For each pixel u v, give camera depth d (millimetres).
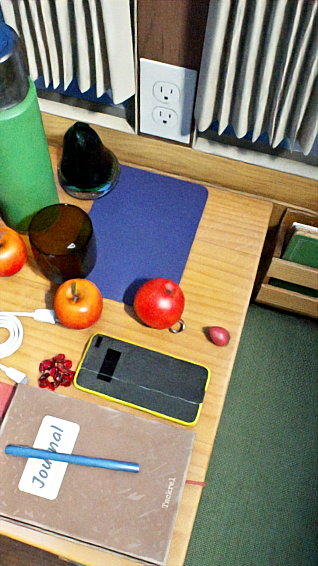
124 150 766
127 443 570
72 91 739
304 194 729
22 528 545
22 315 657
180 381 612
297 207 758
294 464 837
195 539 783
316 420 869
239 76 578
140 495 545
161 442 571
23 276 687
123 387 607
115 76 607
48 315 652
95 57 593
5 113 536
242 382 898
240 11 493
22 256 659
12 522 531
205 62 559
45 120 764
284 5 478
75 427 577
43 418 581
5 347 632
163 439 573
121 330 653
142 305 611
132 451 566
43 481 550
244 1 489
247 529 791
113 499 543
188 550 777
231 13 518
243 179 741
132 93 648
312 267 762
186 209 739
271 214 786
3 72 498
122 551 520
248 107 599
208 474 827
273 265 774
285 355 924
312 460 840
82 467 557
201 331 655
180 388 608
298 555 775
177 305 610
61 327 654
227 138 712
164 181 762
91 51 610
